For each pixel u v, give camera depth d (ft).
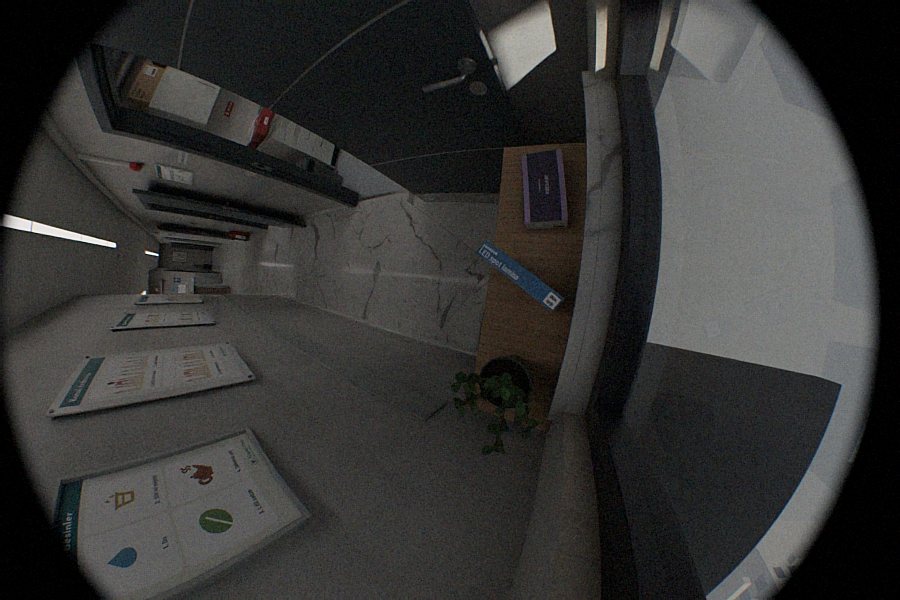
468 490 1.318
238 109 5.060
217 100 4.339
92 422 0.654
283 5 0.713
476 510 1.152
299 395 2.162
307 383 2.458
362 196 6.855
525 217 1.738
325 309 7.677
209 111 3.853
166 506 0.565
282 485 1.017
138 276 10.556
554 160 1.568
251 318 4.863
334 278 7.702
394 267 6.163
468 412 2.407
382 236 6.384
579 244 1.689
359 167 6.960
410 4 0.829
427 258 5.583
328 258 7.902
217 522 0.651
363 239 6.829
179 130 2.384
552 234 1.802
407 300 5.956
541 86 1.768
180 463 0.855
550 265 1.829
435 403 2.459
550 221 1.639
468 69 1.333
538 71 1.580
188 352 2.212
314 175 5.428
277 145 5.758
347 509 1.035
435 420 2.176
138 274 10.526
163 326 2.909
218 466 0.981
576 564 0.391
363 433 1.793
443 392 2.842
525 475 1.478
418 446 1.743
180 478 0.764
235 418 1.511
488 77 1.435
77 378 0.798
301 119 2.326
